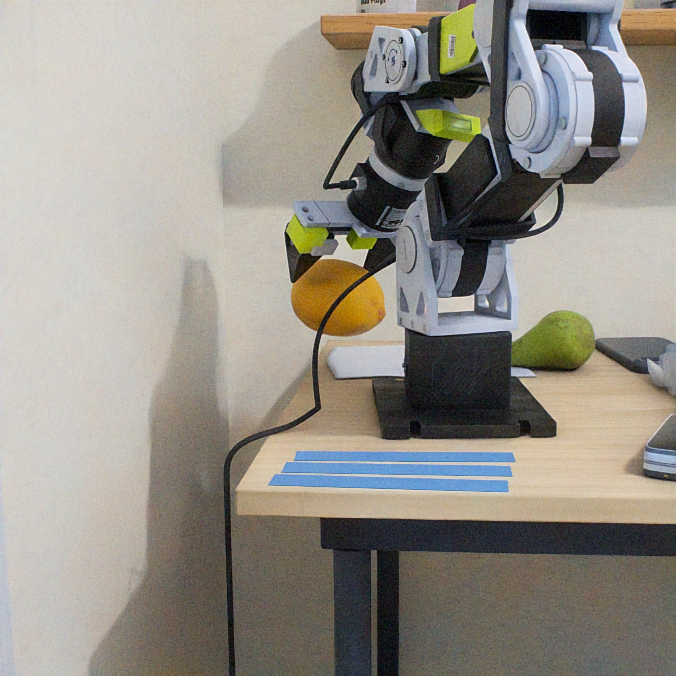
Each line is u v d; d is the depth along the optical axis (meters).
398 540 0.704
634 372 1.028
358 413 0.874
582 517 0.660
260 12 1.193
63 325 0.713
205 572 1.152
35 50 0.658
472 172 0.761
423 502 0.667
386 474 0.705
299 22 1.191
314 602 1.301
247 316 1.251
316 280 0.999
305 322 1.020
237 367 1.262
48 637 0.687
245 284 1.245
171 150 0.995
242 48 1.201
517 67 0.690
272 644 1.316
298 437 0.800
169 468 0.996
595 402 0.904
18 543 0.637
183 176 1.042
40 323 0.671
